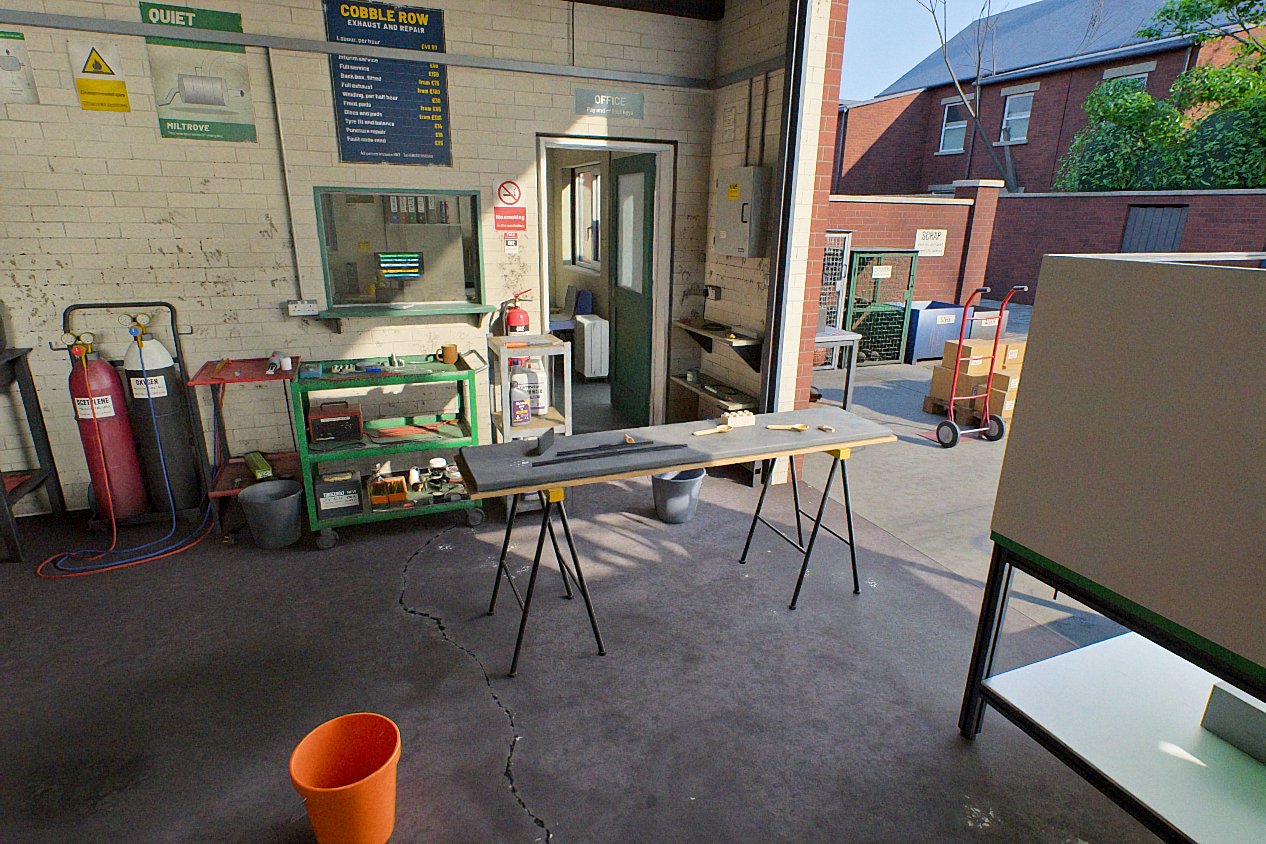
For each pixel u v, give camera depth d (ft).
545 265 13.812
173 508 11.143
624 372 17.757
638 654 8.281
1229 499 4.583
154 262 11.286
